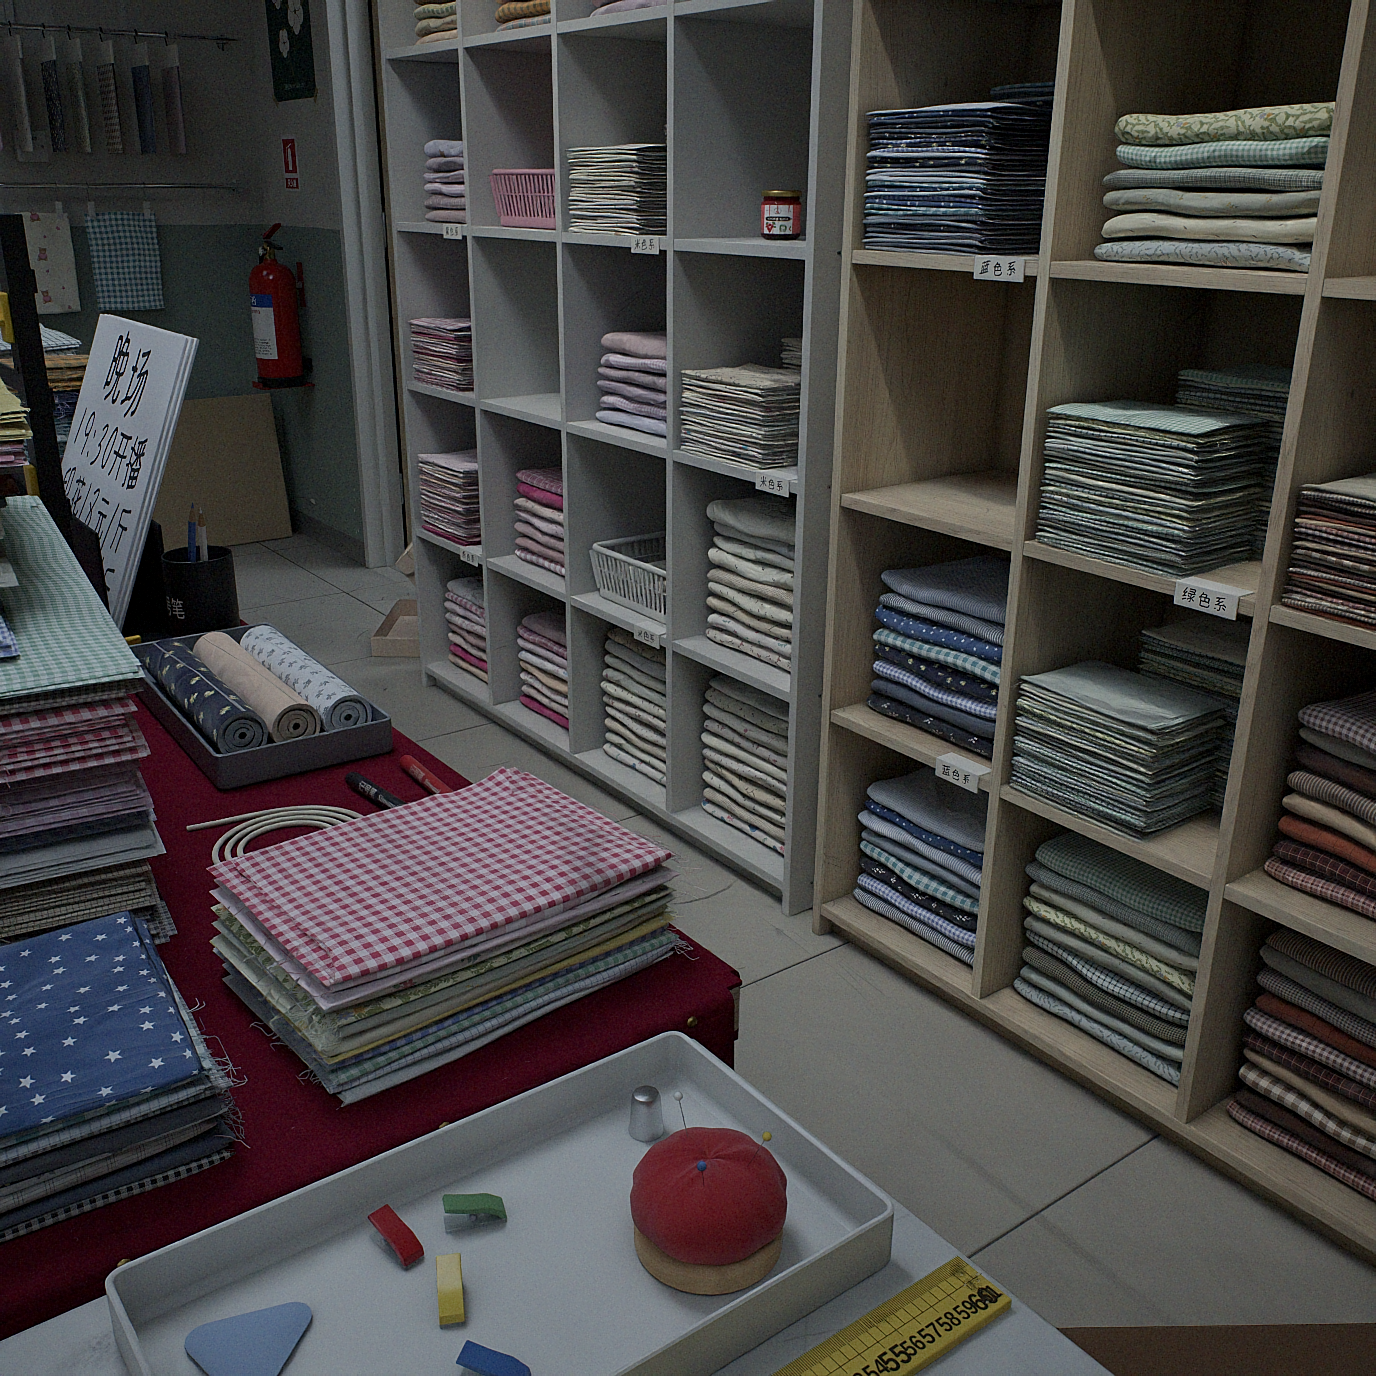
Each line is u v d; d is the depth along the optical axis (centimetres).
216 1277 55.7
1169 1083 181.3
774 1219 55.3
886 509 194.6
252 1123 65.3
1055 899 190.0
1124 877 182.1
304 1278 56.0
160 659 117.3
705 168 221.5
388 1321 53.9
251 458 467.1
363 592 415.6
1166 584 159.5
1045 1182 171.9
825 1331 54.1
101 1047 60.2
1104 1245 161.7
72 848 77.5
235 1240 55.8
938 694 200.9
